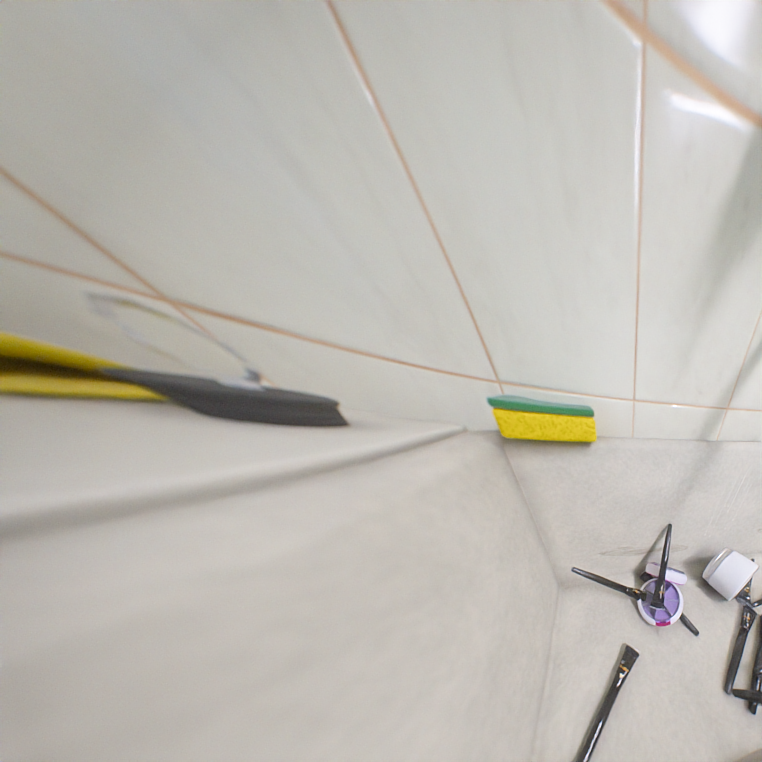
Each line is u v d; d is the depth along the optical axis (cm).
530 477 22.3
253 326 16.2
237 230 14.5
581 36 13.5
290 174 13.8
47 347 12.1
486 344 17.8
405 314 16.4
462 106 13.5
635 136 15.0
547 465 22.0
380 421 17.1
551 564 31.9
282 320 16.1
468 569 12.9
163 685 5.4
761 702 23.8
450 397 19.3
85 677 5.0
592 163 14.9
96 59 12.8
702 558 44.2
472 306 16.6
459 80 13.3
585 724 22.2
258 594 6.2
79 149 13.5
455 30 12.9
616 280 17.6
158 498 7.8
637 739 21.7
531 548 23.9
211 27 12.5
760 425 30.2
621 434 25.3
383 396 18.6
